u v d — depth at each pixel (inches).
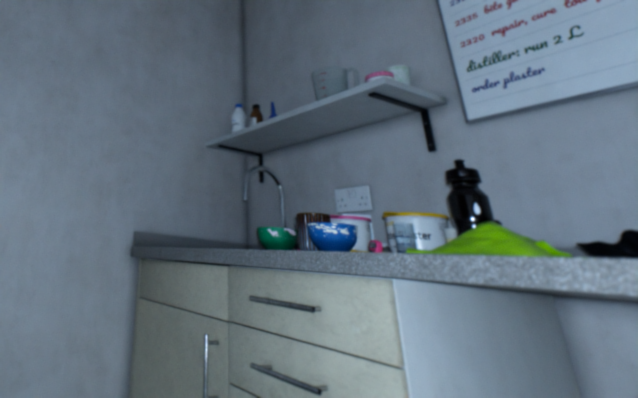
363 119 57.04
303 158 68.79
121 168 71.02
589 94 38.18
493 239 27.05
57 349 57.98
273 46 83.09
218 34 90.99
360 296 31.46
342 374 31.29
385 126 56.62
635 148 35.05
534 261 21.64
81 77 73.64
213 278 48.27
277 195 72.25
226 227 75.67
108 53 77.64
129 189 70.34
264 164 77.22
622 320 33.46
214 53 88.64
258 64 86.23
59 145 67.86
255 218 75.97
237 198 78.76
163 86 80.31
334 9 70.35
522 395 31.72
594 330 34.72
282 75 78.52
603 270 19.33
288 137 67.49
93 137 70.79
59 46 73.89
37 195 63.79
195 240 71.78
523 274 21.92
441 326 30.62
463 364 30.27
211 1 93.50
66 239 63.40
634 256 25.26
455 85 49.55
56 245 62.51
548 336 35.36
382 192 54.76
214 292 47.49
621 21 37.37
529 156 41.48
